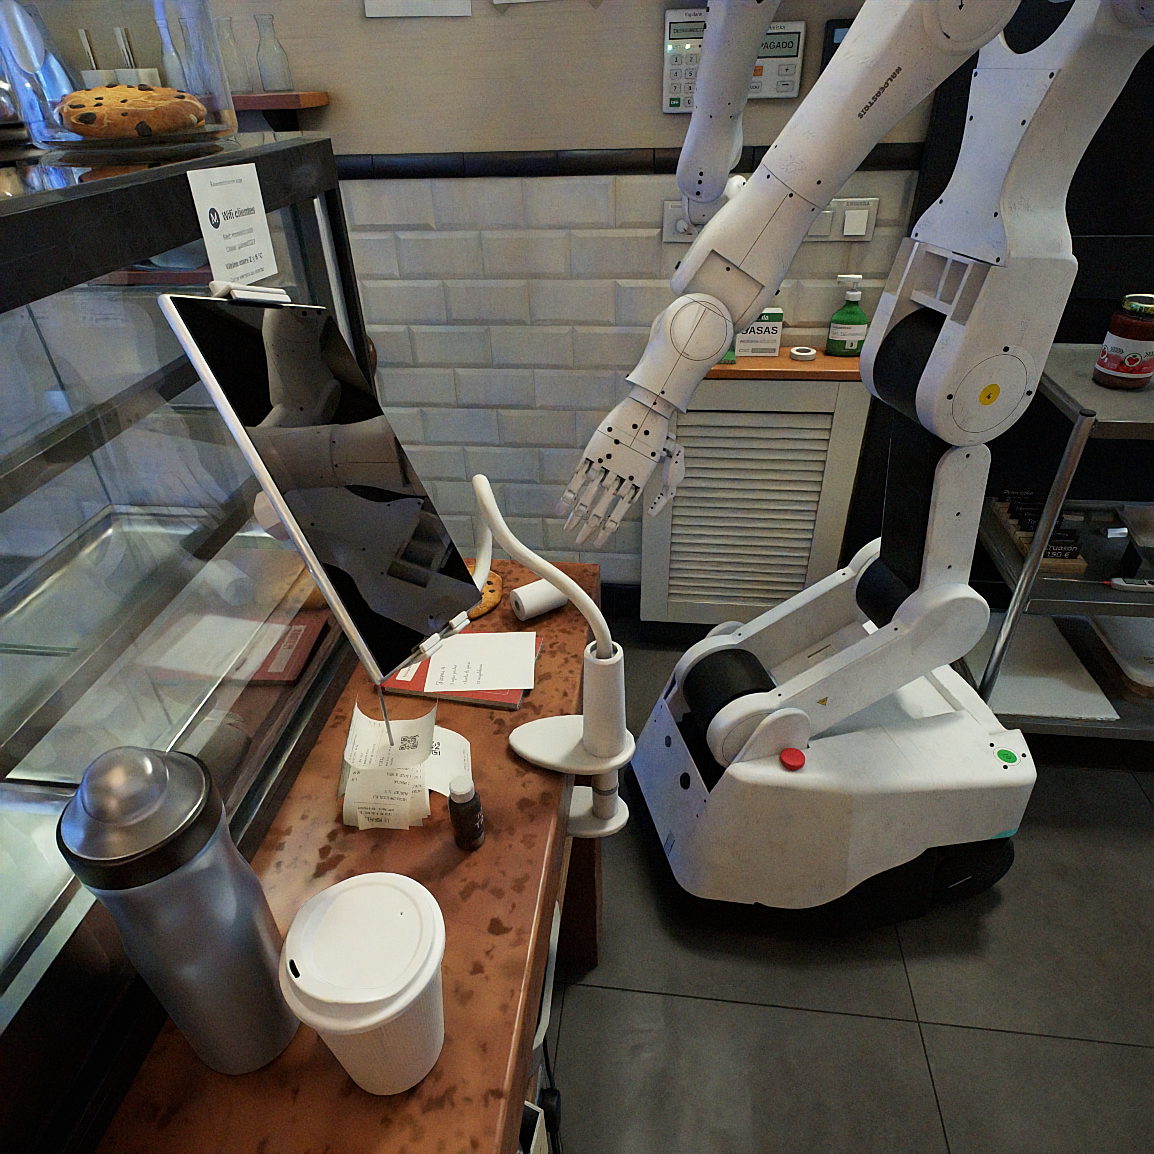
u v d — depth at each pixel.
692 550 1.900
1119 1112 1.161
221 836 0.406
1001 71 0.903
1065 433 1.725
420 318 1.810
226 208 0.541
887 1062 1.228
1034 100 0.861
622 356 1.800
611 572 2.151
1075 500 1.700
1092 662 1.723
